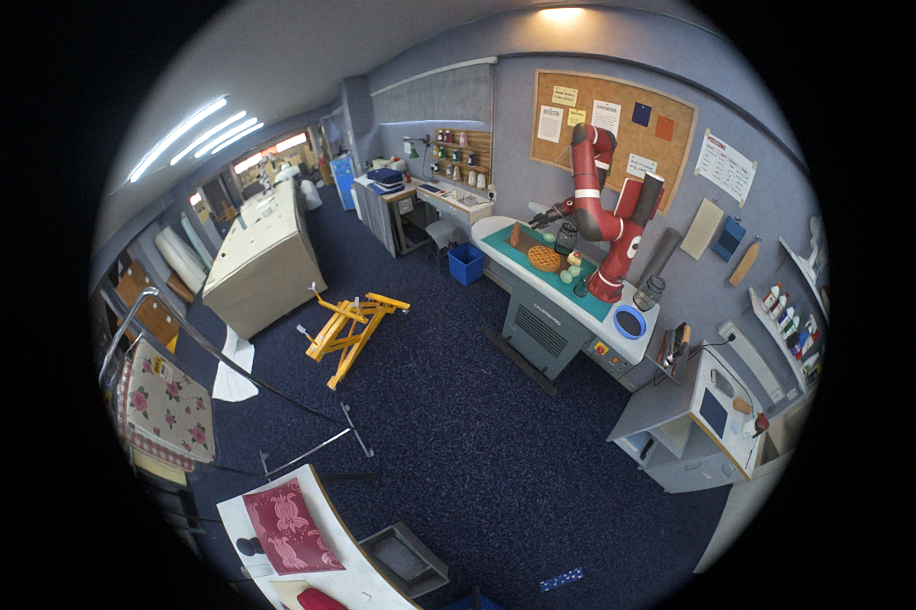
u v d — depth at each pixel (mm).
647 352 734
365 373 1612
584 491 916
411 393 1508
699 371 614
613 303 888
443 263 2509
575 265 991
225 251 1661
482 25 673
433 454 1202
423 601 382
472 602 328
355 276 2419
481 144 1435
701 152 410
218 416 1095
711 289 626
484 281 2287
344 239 3020
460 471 1120
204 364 1454
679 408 613
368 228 3189
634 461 966
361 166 2714
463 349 1757
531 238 1248
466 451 1214
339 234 3143
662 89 380
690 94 281
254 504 300
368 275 2420
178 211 1857
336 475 692
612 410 1287
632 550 428
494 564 628
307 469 529
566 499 904
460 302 2102
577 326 993
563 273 964
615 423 1212
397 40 927
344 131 3790
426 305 2089
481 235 1281
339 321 1393
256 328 1767
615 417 1244
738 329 481
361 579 239
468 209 1614
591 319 838
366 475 952
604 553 508
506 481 1055
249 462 910
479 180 1581
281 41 348
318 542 292
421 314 2016
